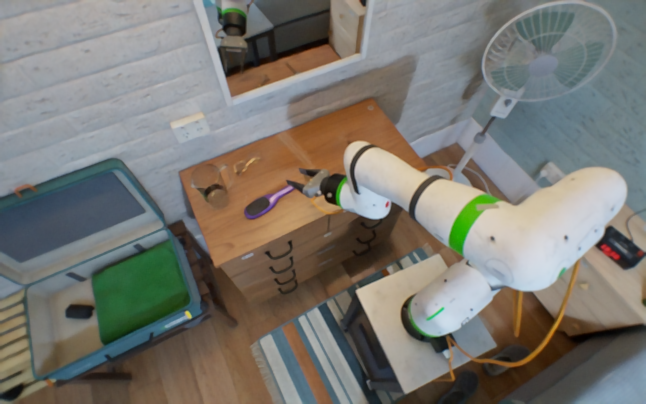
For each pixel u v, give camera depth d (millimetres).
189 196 1240
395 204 1521
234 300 1867
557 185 592
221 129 1239
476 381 1648
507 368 1665
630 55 1317
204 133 1170
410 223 2107
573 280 584
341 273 1948
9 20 704
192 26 890
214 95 1102
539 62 1197
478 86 1917
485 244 545
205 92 1078
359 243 1764
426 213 644
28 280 1240
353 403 1631
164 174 1287
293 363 1713
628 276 1384
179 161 1271
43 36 753
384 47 1299
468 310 859
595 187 557
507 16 1513
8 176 986
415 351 1030
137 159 1168
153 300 1296
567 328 1697
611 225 1428
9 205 996
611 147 1516
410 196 685
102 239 1310
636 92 1350
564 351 1763
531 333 1804
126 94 958
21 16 709
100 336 1213
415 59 1448
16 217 1074
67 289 1353
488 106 2045
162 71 951
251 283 1455
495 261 535
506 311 1857
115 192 1179
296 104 1322
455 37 1457
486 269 565
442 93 1788
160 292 1315
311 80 1256
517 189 2097
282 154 1337
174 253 1395
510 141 2005
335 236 1483
